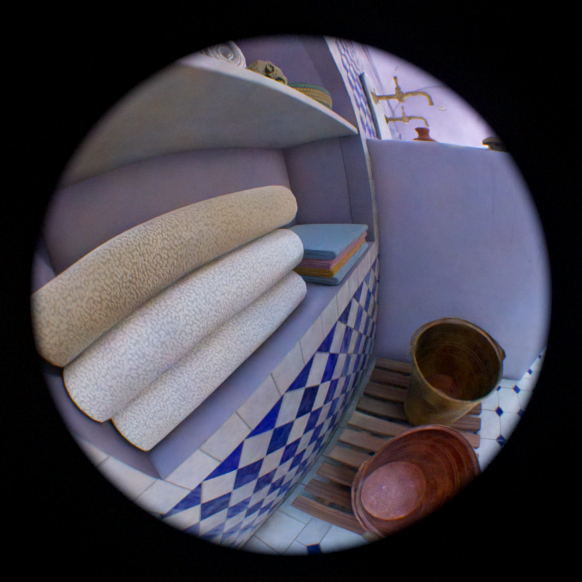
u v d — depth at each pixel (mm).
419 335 412
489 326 375
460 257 375
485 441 244
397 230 454
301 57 212
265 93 128
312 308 263
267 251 187
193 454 108
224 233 140
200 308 132
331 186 445
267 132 278
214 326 148
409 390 395
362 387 602
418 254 450
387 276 534
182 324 120
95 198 148
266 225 180
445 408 259
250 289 169
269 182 439
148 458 93
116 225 192
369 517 163
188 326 124
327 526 215
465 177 267
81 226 141
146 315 107
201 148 266
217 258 169
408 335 579
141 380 95
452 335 421
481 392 270
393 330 605
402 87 1700
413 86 1668
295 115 210
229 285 152
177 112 112
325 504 268
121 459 58
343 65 237
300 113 203
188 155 257
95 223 160
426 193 357
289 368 207
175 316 118
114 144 102
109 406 71
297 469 306
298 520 242
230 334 172
